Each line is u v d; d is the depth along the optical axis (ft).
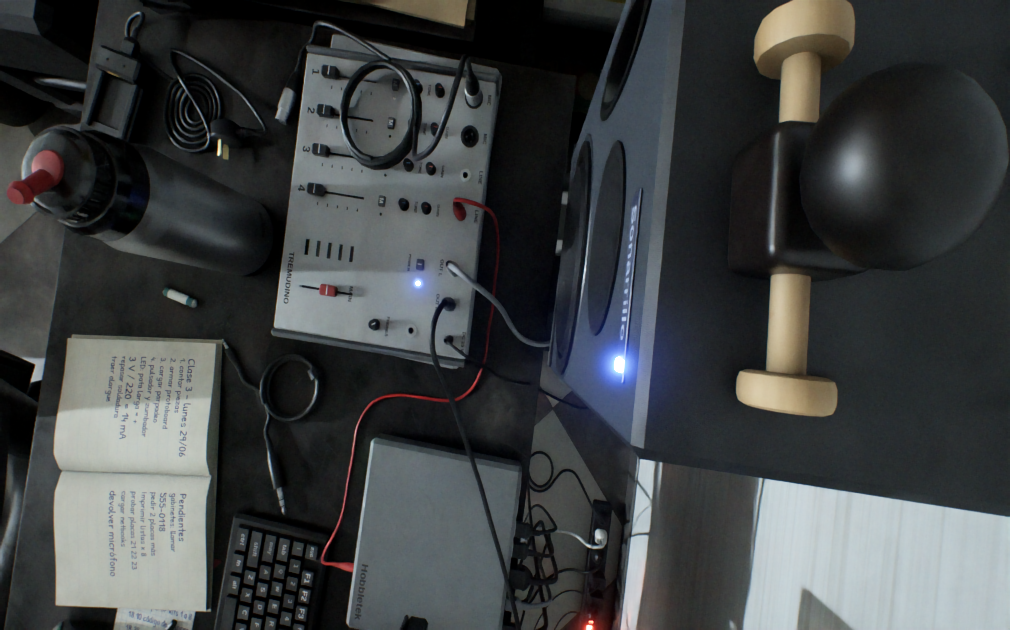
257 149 2.184
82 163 1.241
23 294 4.639
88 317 2.164
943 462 0.577
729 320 0.583
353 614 1.994
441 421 2.146
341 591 2.126
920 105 0.341
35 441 2.149
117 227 1.360
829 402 0.489
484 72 2.101
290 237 1.931
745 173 0.540
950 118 0.333
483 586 1.996
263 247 2.043
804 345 0.517
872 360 0.581
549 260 2.166
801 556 1.963
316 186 1.900
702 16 0.594
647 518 3.933
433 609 1.994
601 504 4.468
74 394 2.103
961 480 0.577
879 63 0.592
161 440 2.075
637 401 0.591
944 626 1.327
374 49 1.927
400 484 2.009
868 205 0.360
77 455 2.076
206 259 1.768
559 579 4.548
